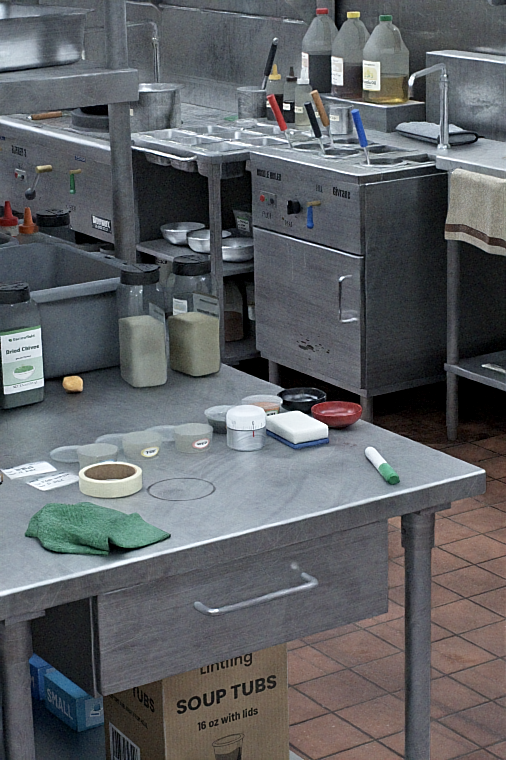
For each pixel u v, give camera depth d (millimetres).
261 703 3138
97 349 3350
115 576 2472
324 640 4404
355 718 4010
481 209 5376
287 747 3188
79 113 7164
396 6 6638
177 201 6739
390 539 5025
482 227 5384
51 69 3427
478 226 5396
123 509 2668
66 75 3333
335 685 4169
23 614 2409
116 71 3378
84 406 3161
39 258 3615
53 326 3280
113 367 3391
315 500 2685
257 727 3145
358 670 4241
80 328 3313
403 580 4746
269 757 3174
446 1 6399
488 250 5358
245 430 2898
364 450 2898
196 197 6779
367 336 5693
